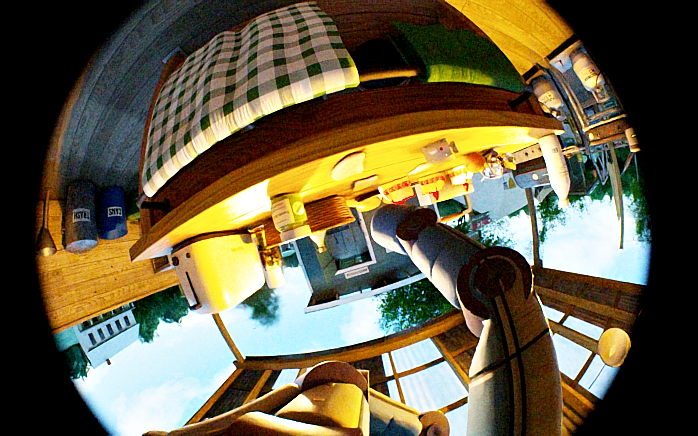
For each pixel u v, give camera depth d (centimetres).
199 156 52.0
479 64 12.9
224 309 33.2
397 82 64.2
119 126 28.4
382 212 7.3
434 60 13.2
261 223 52.2
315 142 19.5
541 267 162.9
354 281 437.7
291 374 192.9
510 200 521.6
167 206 26.0
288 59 14.2
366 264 432.4
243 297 40.0
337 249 746.9
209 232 34.8
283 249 1013.5
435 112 18.5
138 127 41.7
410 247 5.6
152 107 23.7
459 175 52.6
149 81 24.5
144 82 22.5
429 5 20.7
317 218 45.1
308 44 13.8
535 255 165.2
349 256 746.9
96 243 38.4
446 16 21.6
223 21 22.1
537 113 19.8
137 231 99.3
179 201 26.3
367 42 43.9
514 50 35.7
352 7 25.6
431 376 128.5
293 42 14.1
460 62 12.9
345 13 28.4
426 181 58.4
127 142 42.2
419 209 6.1
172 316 2948.0
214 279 32.5
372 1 22.7
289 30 13.8
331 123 24.4
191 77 14.3
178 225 21.0
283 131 24.7
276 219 28.5
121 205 66.3
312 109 24.3
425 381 125.4
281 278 85.4
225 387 148.0
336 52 13.7
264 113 16.3
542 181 100.1
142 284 92.8
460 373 102.3
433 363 142.6
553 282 127.8
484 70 12.8
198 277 30.7
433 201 71.0
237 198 21.9
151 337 2048.0
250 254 49.3
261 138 24.9
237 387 157.3
